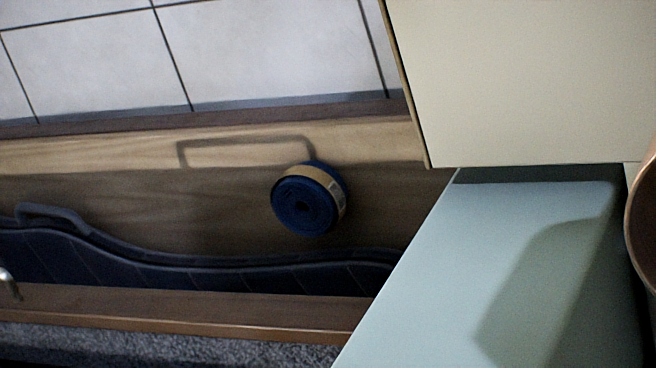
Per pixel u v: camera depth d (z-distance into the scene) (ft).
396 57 1.053
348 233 4.399
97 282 5.012
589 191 1.054
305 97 4.530
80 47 4.934
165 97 4.876
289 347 3.032
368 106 4.176
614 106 0.979
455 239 1.049
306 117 4.257
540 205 1.058
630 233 0.544
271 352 3.078
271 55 4.484
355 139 4.113
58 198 5.086
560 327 0.886
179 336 3.224
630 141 0.992
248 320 3.038
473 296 0.957
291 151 4.286
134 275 4.878
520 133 1.040
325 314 2.953
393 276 1.024
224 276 4.625
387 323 0.959
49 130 5.021
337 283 4.337
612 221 1.023
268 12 4.367
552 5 0.951
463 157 1.085
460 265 1.007
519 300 0.931
